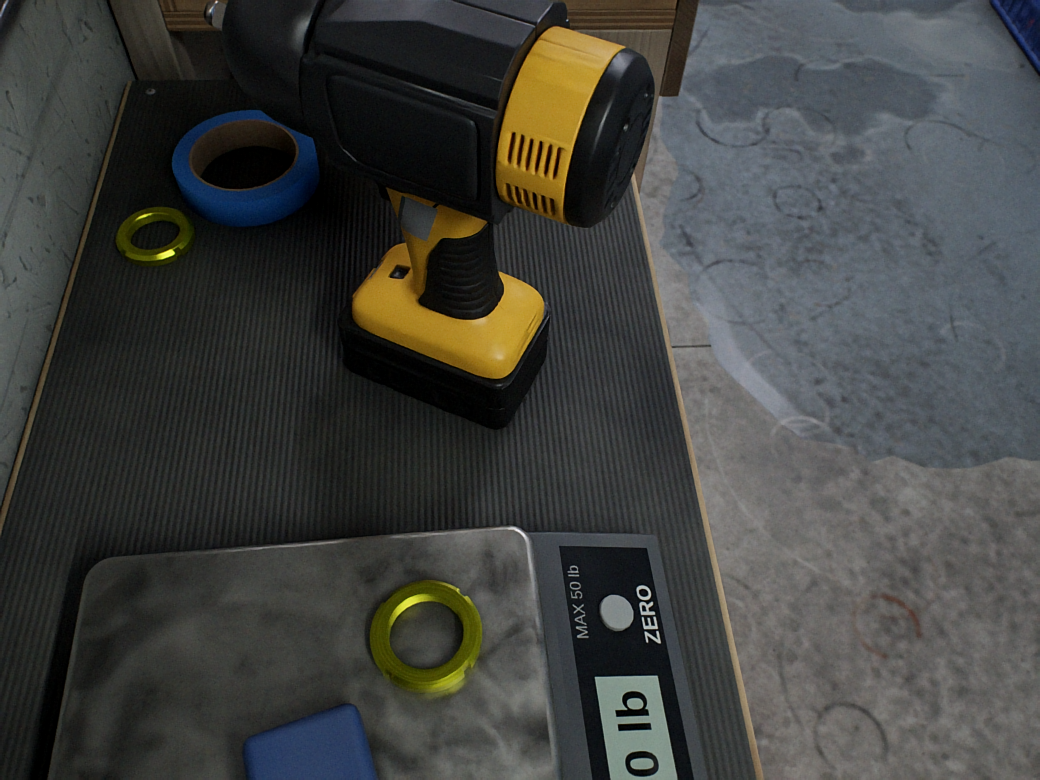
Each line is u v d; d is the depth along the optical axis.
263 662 0.416
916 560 1.549
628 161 0.400
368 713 0.405
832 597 1.503
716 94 2.279
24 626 0.472
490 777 0.392
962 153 2.186
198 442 0.542
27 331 0.564
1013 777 1.347
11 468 0.538
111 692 0.406
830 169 2.130
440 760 0.395
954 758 1.360
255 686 0.410
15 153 0.557
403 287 0.525
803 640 1.457
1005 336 1.850
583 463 0.545
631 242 0.656
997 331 1.857
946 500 1.621
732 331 1.826
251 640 0.422
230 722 0.400
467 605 0.428
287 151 0.693
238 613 0.429
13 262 0.550
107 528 0.507
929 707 1.403
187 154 0.655
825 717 1.387
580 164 0.363
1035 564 1.554
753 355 1.793
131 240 0.636
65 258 0.624
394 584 0.441
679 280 1.906
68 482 0.523
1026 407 1.746
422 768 0.392
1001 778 1.346
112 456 0.534
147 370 0.571
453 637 0.427
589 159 0.362
